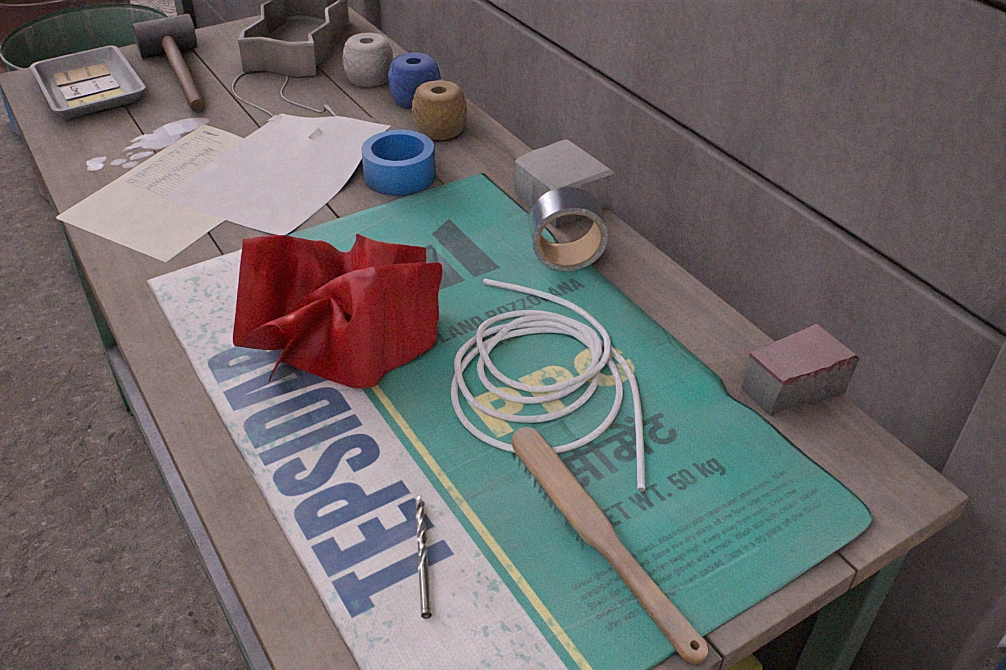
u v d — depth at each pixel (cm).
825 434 99.0
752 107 114.0
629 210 143.7
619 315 113.3
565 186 124.3
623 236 126.0
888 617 118.8
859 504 91.2
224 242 124.5
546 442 90.3
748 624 81.9
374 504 91.4
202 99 151.2
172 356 107.4
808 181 110.3
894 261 104.7
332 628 81.2
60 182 135.5
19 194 279.6
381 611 82.4
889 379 109.7
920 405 106.9
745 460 96.0
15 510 190.1
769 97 111.0
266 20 171.0
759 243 121.1
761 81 111.2
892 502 92.1
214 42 172.2
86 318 236.2
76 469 198.6
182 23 165.5
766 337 110.7
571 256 120.6
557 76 147.9
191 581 178.0
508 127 167.0
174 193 133.1
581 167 127.8
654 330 111.3
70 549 183.1
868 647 124.3
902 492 93.0
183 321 111.9
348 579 84.9
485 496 92.3
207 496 92.1
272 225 127.4
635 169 138.7
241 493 92.4
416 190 133.4
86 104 148.4
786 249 117.1
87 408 212.3
